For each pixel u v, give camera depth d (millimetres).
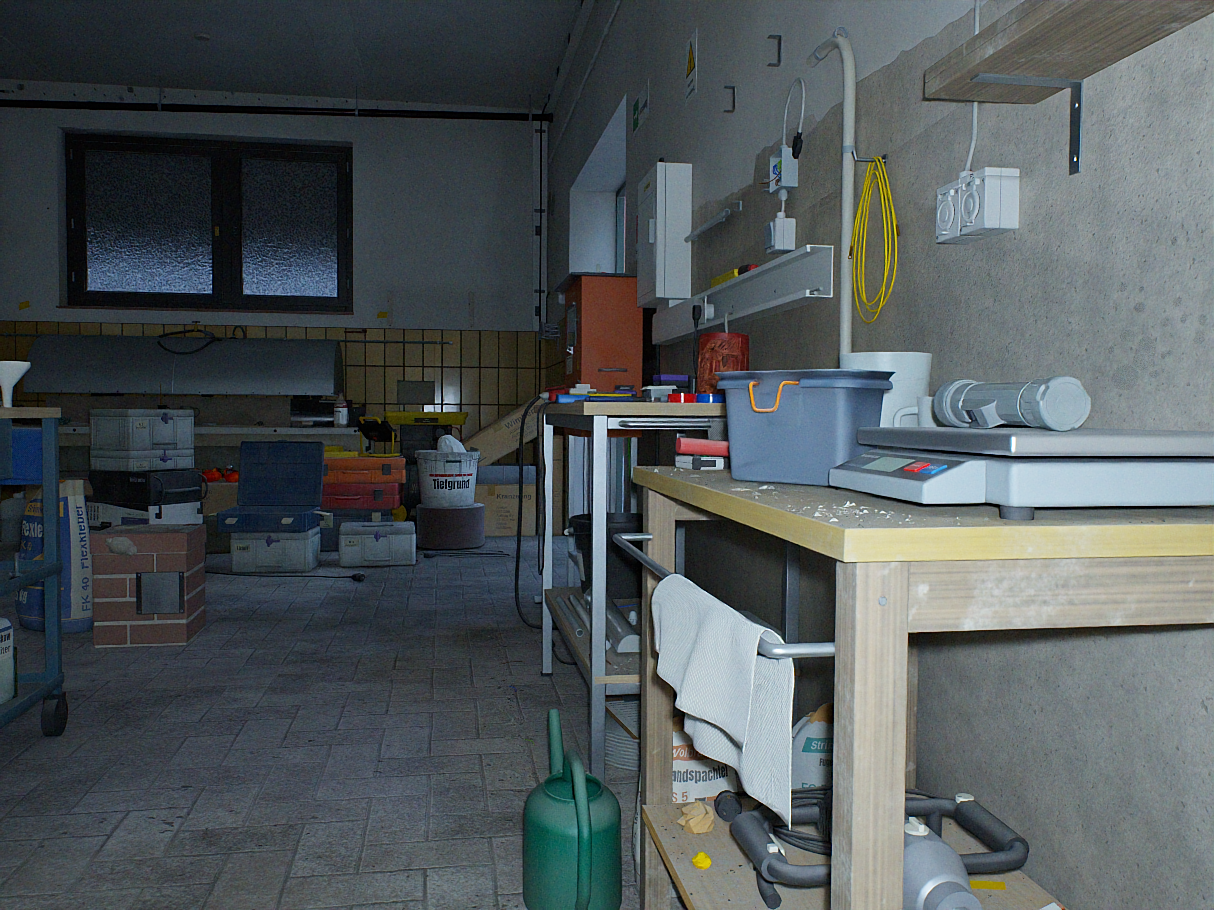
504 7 6060
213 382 6779
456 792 2239
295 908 1714
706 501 1216
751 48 2775
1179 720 1161
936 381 1732
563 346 6955
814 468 1233
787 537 931
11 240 7495
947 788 1694
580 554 3094
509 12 6135
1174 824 1169
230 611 4218
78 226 7709
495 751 2510
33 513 3817
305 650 3547
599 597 2157
